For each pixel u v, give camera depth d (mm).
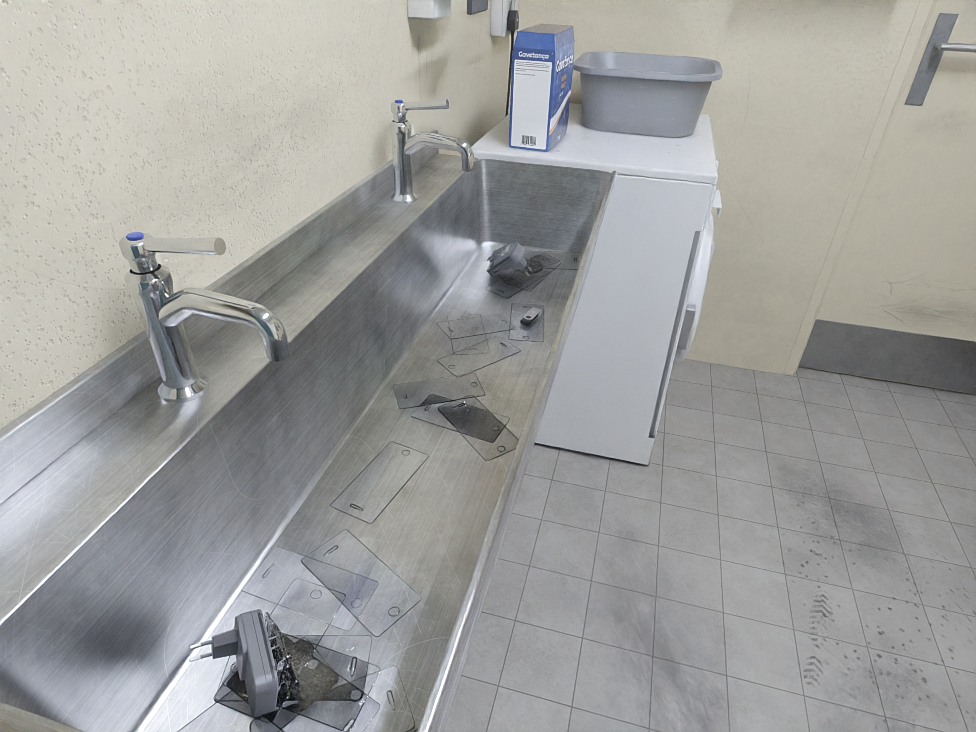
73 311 537
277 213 812
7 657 412
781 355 2125
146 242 521
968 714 1202
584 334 1560
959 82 1626
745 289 2031
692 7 1644
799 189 1820
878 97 1645
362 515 728
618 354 1566
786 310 2033
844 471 1763
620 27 1714
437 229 1124
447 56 1330
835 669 1272
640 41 1719
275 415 684
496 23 1589
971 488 1719
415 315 1055
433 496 756
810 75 1658
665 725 1171
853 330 2066
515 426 871
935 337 2007
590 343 1570
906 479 1742
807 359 2167
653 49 1722
